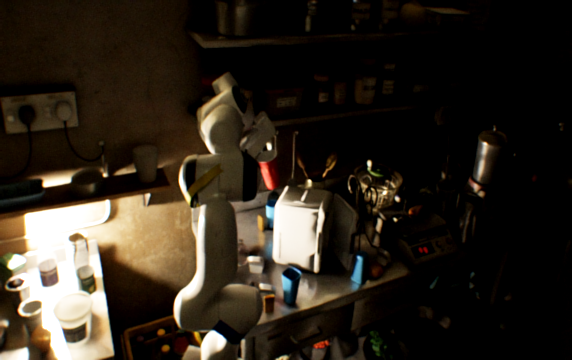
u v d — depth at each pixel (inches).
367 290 72.54
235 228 47.04
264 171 67.81
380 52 91.87
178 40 72.29
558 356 86.46
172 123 76.49
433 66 99.96
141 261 82.53
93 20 65.55
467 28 89.31
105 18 66.22
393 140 101.85
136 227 79.80
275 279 72.39
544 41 115.10
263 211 88.99
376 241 83.52
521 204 109.20
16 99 62.56
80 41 65.68
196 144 79.85
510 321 104.89
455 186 88.27
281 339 67.55
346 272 75.31
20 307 60.30
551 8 112.08
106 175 74.18
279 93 77.67
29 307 61.74
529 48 113.23
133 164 75.70
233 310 50.42
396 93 91.60
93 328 63.58
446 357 98.73
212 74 71.62
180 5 70.61
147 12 68.68
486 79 109.56
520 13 107.38
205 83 69.85
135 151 75.12
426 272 78.38
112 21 66.80
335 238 76.26
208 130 48.69
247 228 83.67
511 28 107.66
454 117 92.89
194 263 88.08
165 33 70.98
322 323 70.64
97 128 70.98
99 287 70.57
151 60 71.37
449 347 101.24
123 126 72.80
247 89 80.87
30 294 67.96
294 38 70.47
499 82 108.48
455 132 110.74
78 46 65.78
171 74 73.61
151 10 68.85
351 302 71.70
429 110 102.47
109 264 79.75
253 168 47.85
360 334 102.14
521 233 105.46
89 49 66.61
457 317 121.68
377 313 76.32
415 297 79.89
